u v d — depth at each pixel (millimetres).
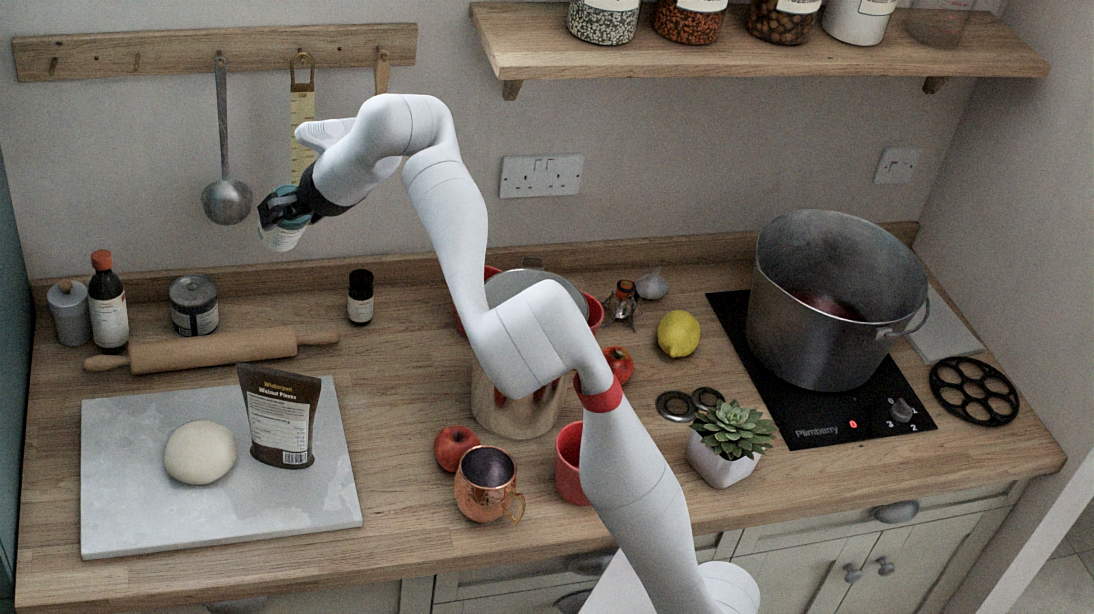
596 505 1151
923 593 2214
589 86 1856
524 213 2006
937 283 2238
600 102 1885
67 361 1761
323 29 1637
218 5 1583
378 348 1884
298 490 1612
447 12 1693
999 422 1925
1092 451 1849
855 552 1986
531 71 1566
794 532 1884
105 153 1694
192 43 1593
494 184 1944
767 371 1963
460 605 1750
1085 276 1833
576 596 1811
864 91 2021
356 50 1676
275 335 1803
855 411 1914
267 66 1653
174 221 1816
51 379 1727
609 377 1099
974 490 1973
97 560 1489
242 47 1620
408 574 1583
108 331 1741
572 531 1646
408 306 1974
